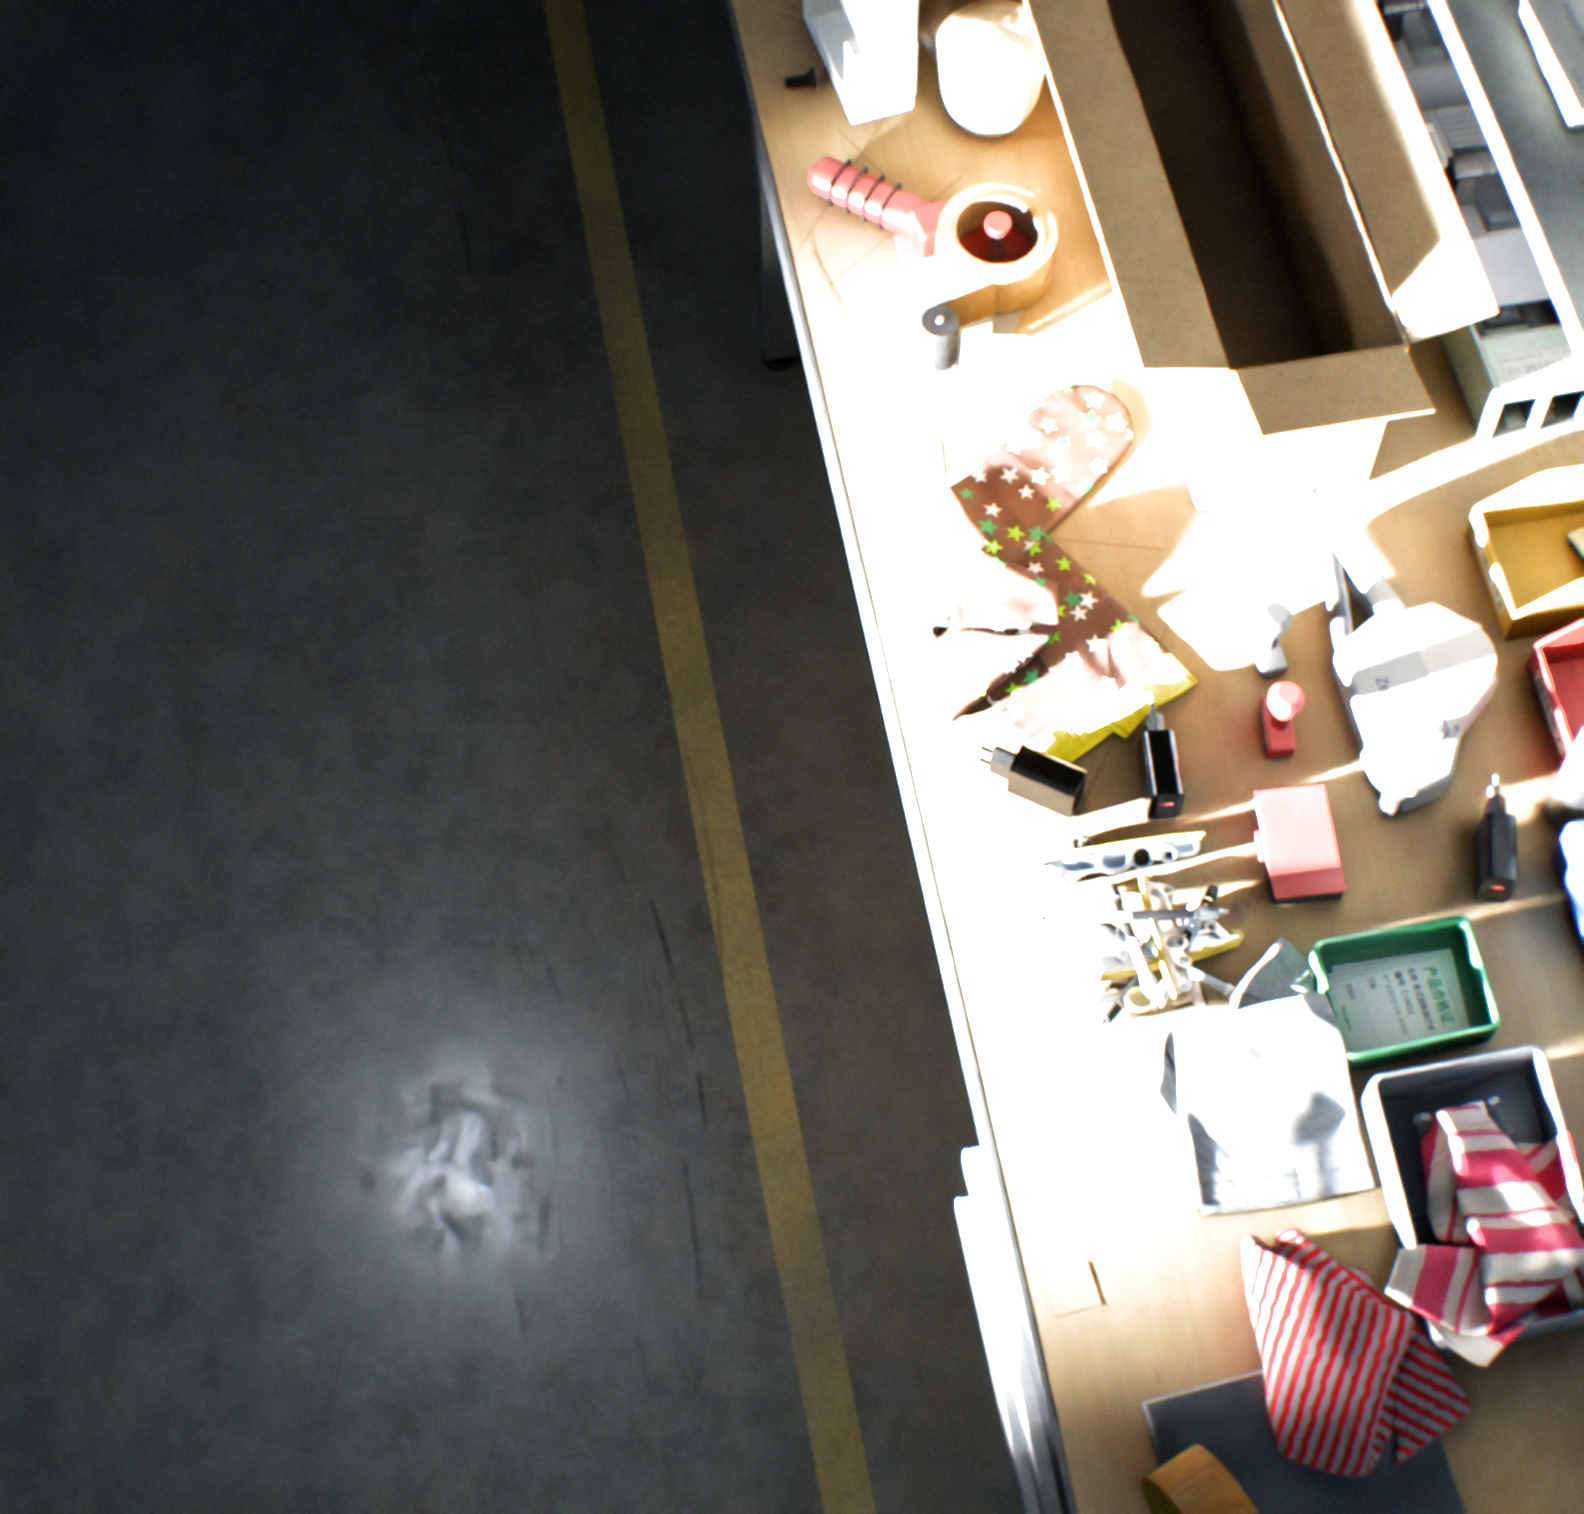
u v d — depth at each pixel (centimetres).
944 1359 263.4
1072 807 205.2
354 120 337.2
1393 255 206.9
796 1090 276.7
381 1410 261.7
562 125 336.0
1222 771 208.8
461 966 283.6
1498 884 200.7
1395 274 206.2
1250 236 231.8
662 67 340.1
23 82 342.0
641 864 288.8
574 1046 279.3
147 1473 258.8
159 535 308.9
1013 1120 196.0
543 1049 279.2
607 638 301.6
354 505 310.3
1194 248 231.2
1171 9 244.2
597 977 282.8
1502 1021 198.8
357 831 291.1
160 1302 266.9
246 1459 259.4
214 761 295.3
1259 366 203.2
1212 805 207.5
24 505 311.3
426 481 311.6
